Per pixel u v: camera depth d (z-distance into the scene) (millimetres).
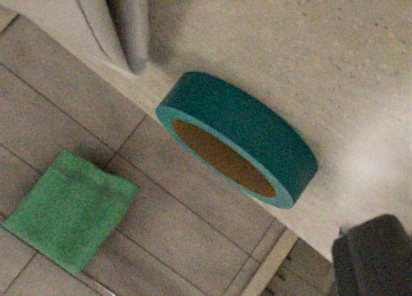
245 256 1748
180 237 1682
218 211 1724
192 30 223
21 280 1532
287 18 165
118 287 1617
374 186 245
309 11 154
